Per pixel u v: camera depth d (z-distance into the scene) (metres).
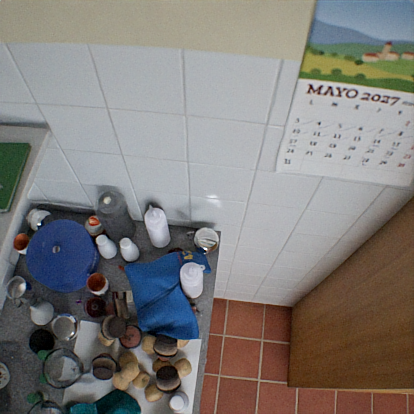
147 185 0.897
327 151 0.676
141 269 0.968
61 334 0.884
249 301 1.879
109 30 0.493
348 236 1.007
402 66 0.472
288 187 0.817
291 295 1.666
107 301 0.985
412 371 0.662
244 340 1.799
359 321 0.979
